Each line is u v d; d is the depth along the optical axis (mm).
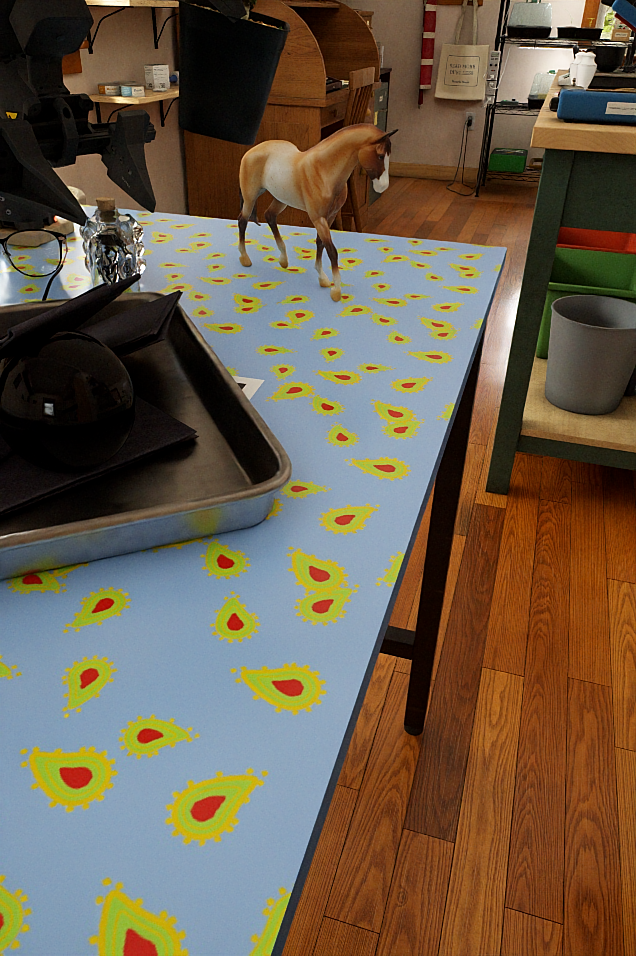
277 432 486
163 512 354
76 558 360
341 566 371
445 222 4547
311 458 459
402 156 5692
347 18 3912
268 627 333
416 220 4572
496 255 855
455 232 4345
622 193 1545
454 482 1023
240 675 309
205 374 516
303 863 246
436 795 1220
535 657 1487
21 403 390
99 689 301
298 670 312
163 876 237
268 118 3288
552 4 4931
